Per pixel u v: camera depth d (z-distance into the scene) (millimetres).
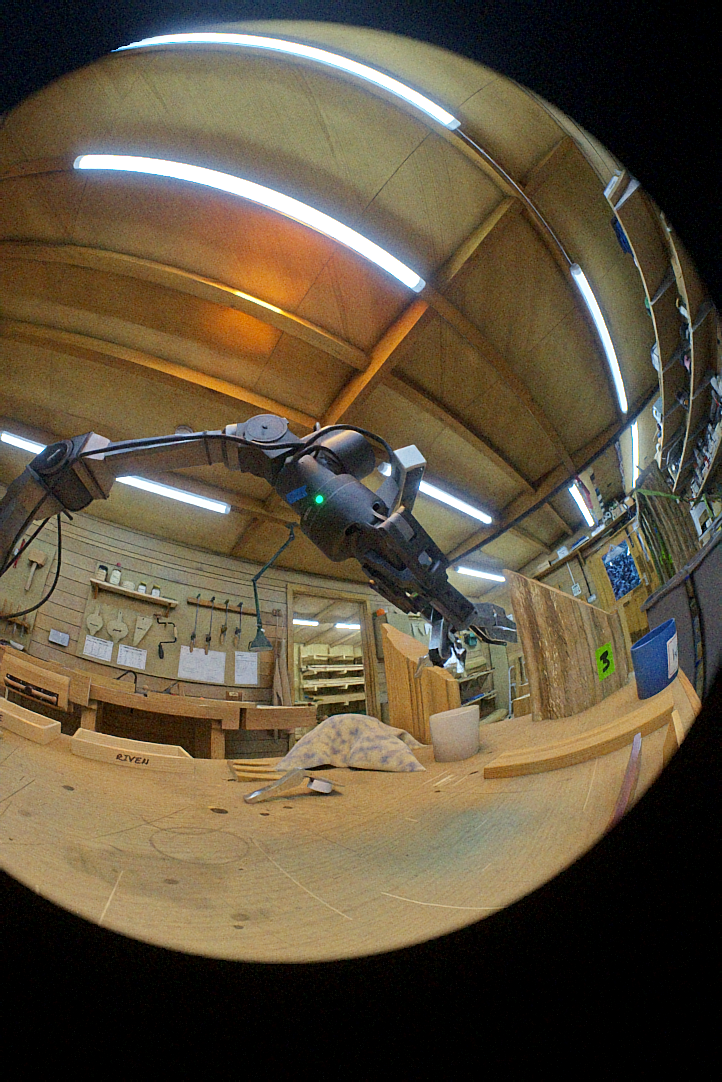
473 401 1571
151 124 384
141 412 1581
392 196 716
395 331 1196
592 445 1601
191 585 2329
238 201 787
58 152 326
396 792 211
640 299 483
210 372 1452
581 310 834
